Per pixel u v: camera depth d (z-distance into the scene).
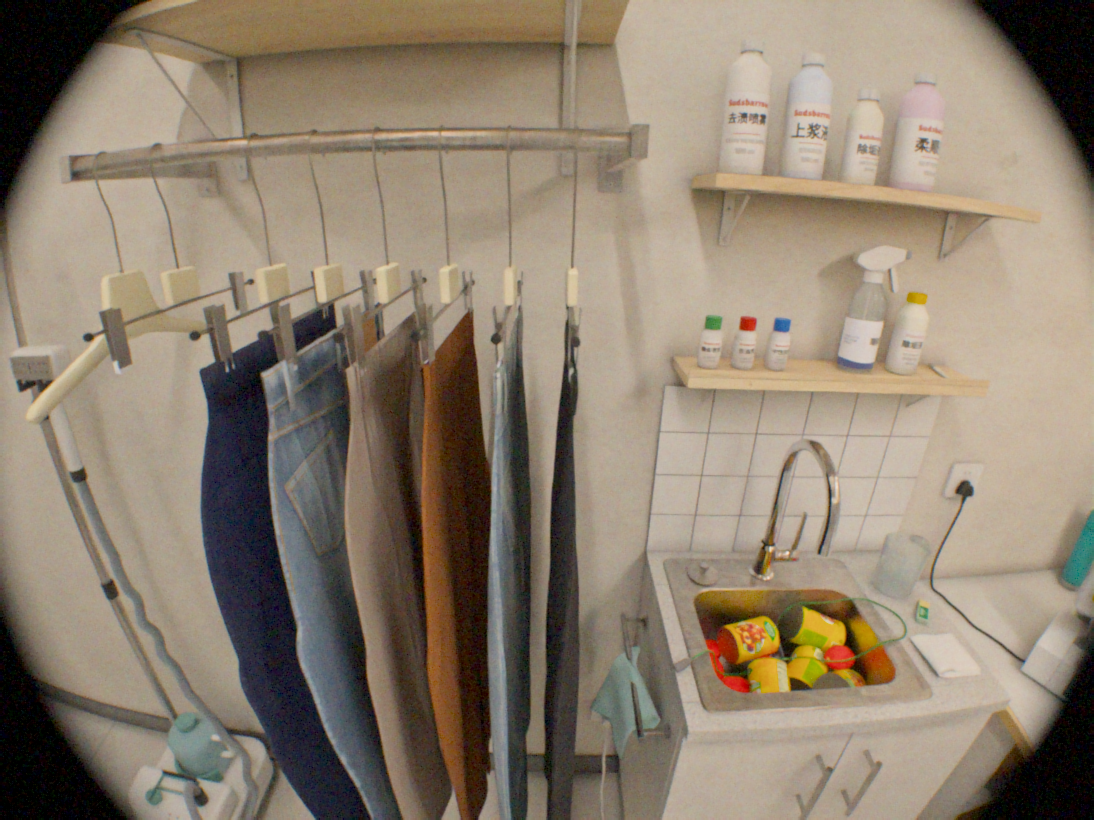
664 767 0.885
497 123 0.826
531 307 0.947
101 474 1.102
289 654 0.657
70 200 0.859
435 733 0.841
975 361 0.977
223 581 0.519
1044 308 0.929
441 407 0.586
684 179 0.858
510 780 0.723
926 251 0.895
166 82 0.786
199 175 0.819
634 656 1.028
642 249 0.905
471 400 0.781
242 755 1.230
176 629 1.295
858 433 1.035
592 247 0.904
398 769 0.631
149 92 0.791
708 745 0.788
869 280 0.847
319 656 0.585
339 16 0.624
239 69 0.785
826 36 0.761
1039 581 1.159
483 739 0.989
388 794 0.787
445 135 0.550
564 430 0.689
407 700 0.718
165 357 0.988
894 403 1.008
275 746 0.596
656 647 1.010
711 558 1.133
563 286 0.931
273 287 0.616
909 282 0.918
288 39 0.705
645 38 0.773
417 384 0.753
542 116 0.822
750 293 0.933
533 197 0.872
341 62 0.786
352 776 0.683
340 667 0.626
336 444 0.643
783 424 1.028
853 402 1.008
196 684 1.385
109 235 0.890
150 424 1.049
